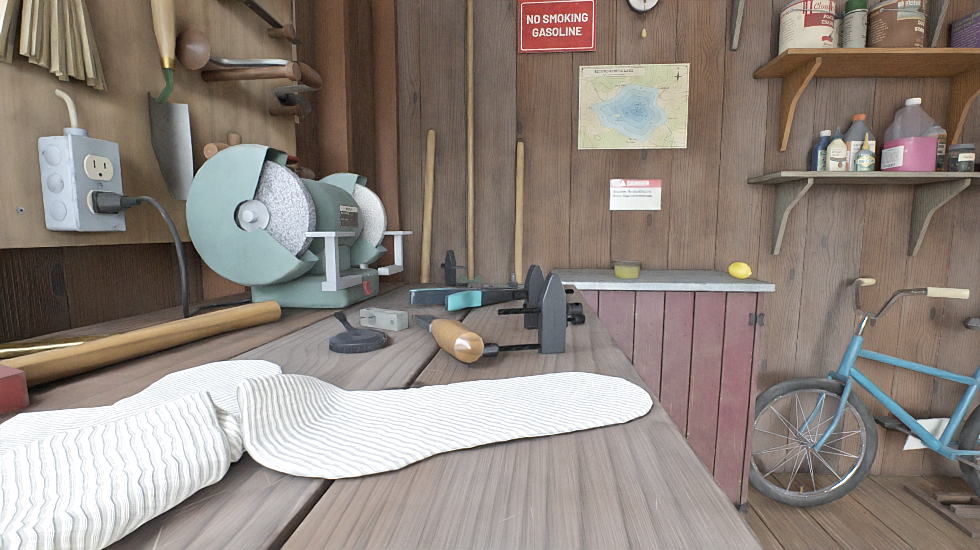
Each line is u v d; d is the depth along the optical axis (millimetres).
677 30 1642
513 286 850
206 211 549
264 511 178
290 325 534
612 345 442
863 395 1737
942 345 1685
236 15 778
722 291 1336
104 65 535
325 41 1259
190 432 205
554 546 159
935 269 1654
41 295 557
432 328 449
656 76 1667
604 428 256
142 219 597
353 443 228
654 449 230
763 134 1657
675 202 1718
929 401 1715
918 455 1744
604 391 303
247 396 222
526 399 286
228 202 544
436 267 1839
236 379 326
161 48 595
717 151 1681
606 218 1750
